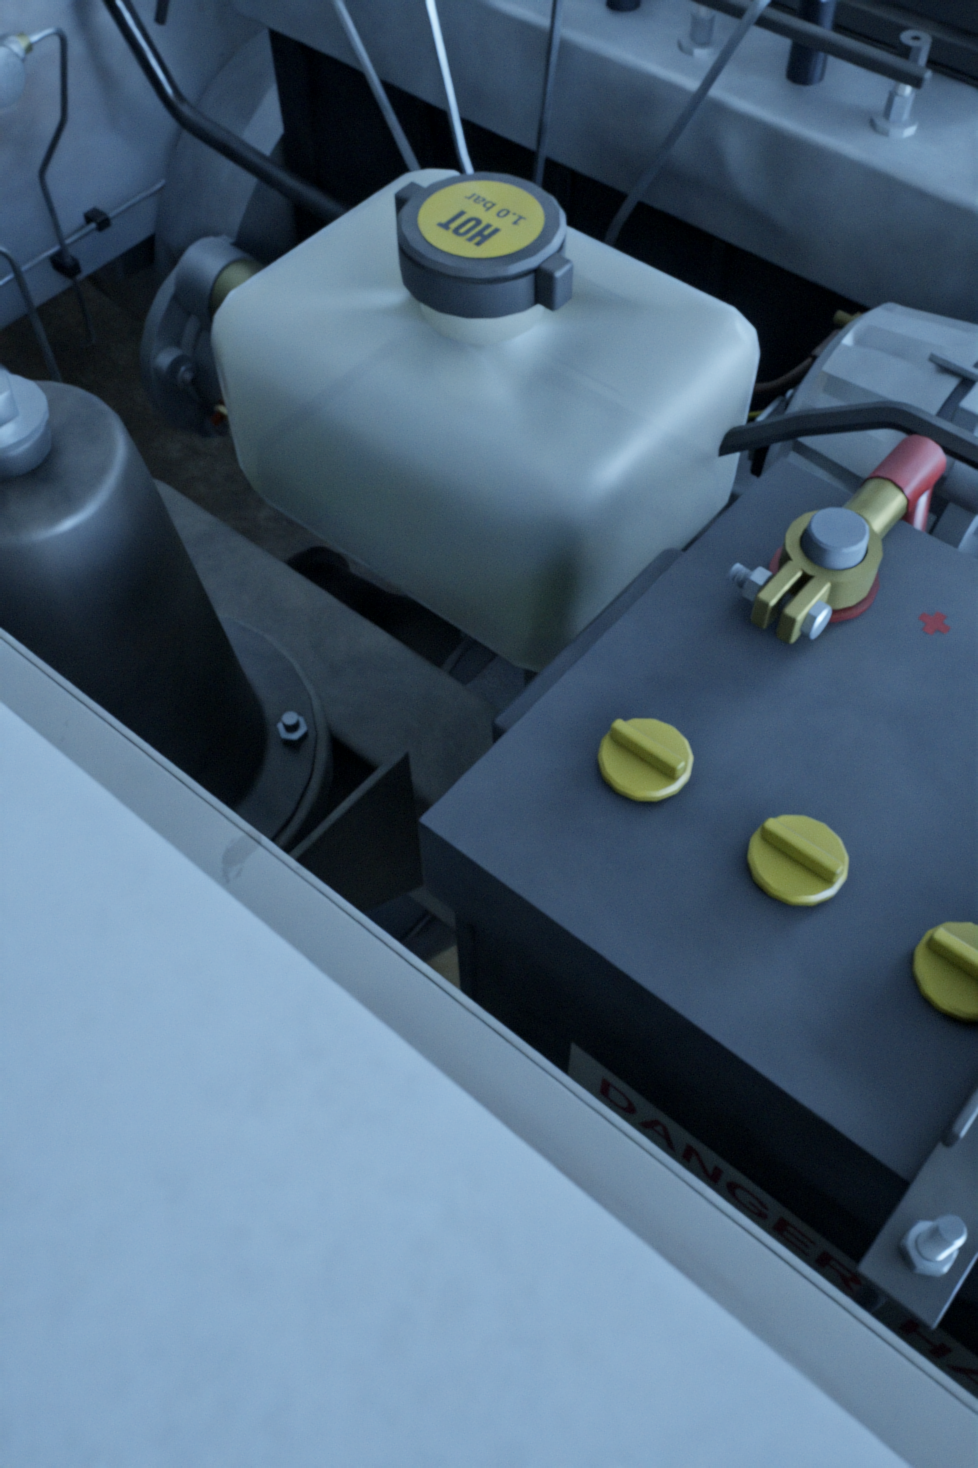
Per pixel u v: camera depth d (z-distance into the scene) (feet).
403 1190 0.548
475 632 1.638
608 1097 1.271
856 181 1.974
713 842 1.073
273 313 1.566
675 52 2.102
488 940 1.202
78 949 0.604
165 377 3.039
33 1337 0.519
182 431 6.043
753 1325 0.761
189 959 0.601
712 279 2.368
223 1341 0.518
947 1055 0.970
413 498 1.521
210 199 3.057
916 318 1.871
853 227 2.030
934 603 1.215
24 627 1.498
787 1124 0.994
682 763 1.079
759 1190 1.161
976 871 1.057
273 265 1.639
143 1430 0.502
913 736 1.131
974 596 1.220
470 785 1.106
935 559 1.246
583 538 1.450
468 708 2.216
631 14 2.169
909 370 1.763
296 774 1.954
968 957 0.978
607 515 1.460
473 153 2.585
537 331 1.539
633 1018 1.061
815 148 1.983
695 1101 1.122
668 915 1.036
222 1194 0.547
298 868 0.933
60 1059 0.577
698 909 1.039
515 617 1.555
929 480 1.251
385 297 1.577
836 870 1.020
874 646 1.187
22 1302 0.526
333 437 1.551
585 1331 0.519
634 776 1.093
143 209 3.273
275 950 0.603
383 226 1.656
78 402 1.523
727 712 1.147
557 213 1.477
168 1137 0.560
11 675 1.032
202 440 6.009
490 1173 0.551
